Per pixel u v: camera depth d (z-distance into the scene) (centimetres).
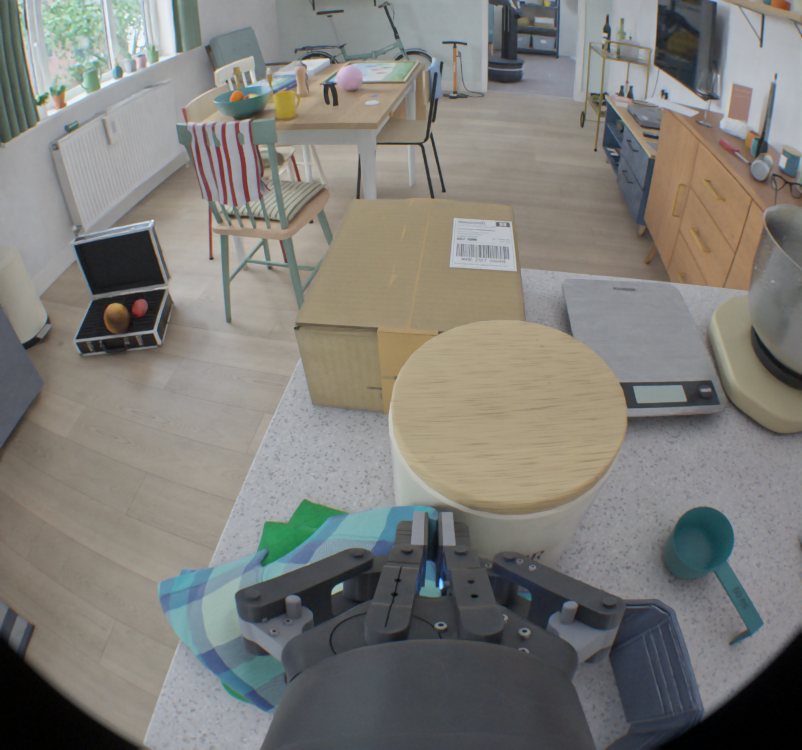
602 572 30.4
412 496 24.6
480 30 445.8
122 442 145.5
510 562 15.4
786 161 117.7
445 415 24.9
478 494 20.9
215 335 191.7
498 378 26.8
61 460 135.5
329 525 27.2
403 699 6.0
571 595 12.6
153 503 126.9
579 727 5.5
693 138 151.3
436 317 40.3
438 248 48.6
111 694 70.2
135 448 143.9
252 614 11.8
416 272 45.5
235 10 384.8
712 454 37.6
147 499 127.8
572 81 550.6
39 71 204.9
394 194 287.3
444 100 457.9
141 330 180.2
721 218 129.9
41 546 105.2
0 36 139.6
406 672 6.9
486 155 335.0
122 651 83.3
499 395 25.8
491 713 5.5
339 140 181.8
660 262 223.0
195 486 133.7
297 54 494.8
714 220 135.4
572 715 5.9
